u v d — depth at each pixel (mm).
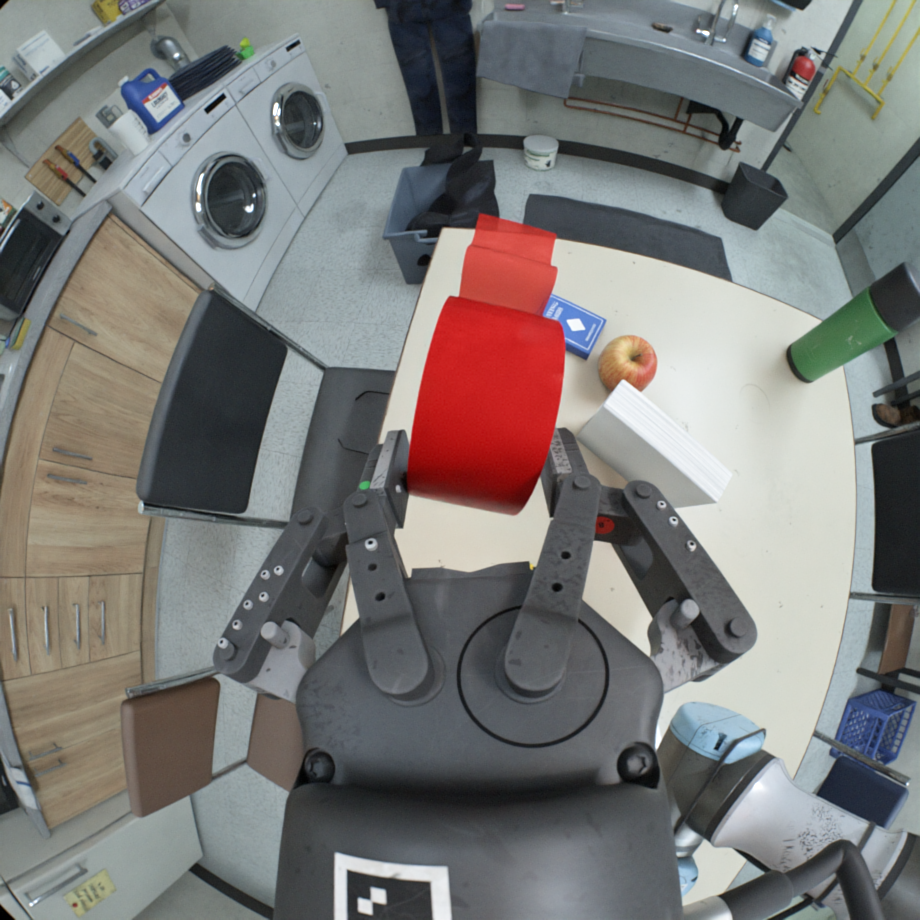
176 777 360
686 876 117
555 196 1407
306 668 72
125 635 913
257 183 1083
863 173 893
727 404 410
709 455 279
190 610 1155
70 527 703
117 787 596
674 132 1137
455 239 501
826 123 1009
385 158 1610
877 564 420
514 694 57
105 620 821
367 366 1295
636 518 90
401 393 451
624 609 372
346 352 1318
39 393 546
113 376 840
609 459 389
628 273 464
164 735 356
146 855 458
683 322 440
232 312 482
